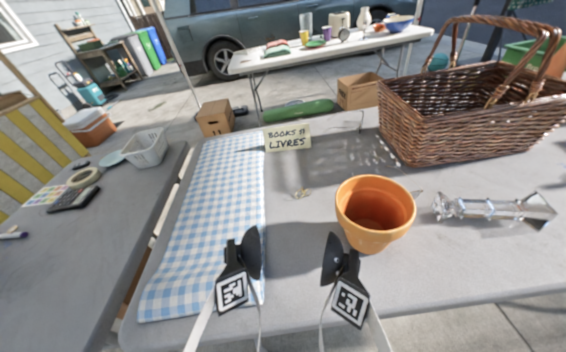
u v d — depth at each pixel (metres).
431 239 0.452
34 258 0.605
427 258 0.425
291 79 3.622
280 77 3.797
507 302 0.928
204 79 4.486
